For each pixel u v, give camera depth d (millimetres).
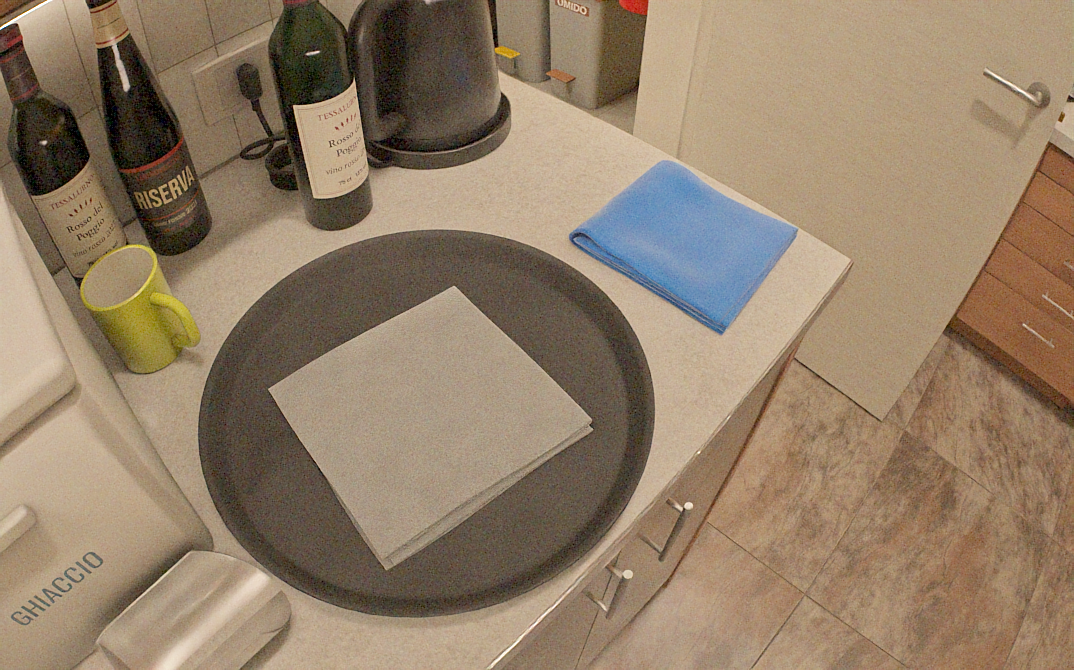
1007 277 1606
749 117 1506
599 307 571
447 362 532
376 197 688
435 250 622
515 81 853
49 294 347
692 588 1397
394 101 675
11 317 272
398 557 429
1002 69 967
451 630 405
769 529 1489
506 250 613
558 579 431
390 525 439
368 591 416
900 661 1242
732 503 1538
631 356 536
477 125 716
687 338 572
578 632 752
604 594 715
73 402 276
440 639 401
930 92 1118
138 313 480
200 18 597
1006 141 1038
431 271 612
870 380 1641
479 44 659
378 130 645
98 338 555
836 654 1271
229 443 486
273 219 665
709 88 1544
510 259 614
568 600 439
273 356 544
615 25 2395
